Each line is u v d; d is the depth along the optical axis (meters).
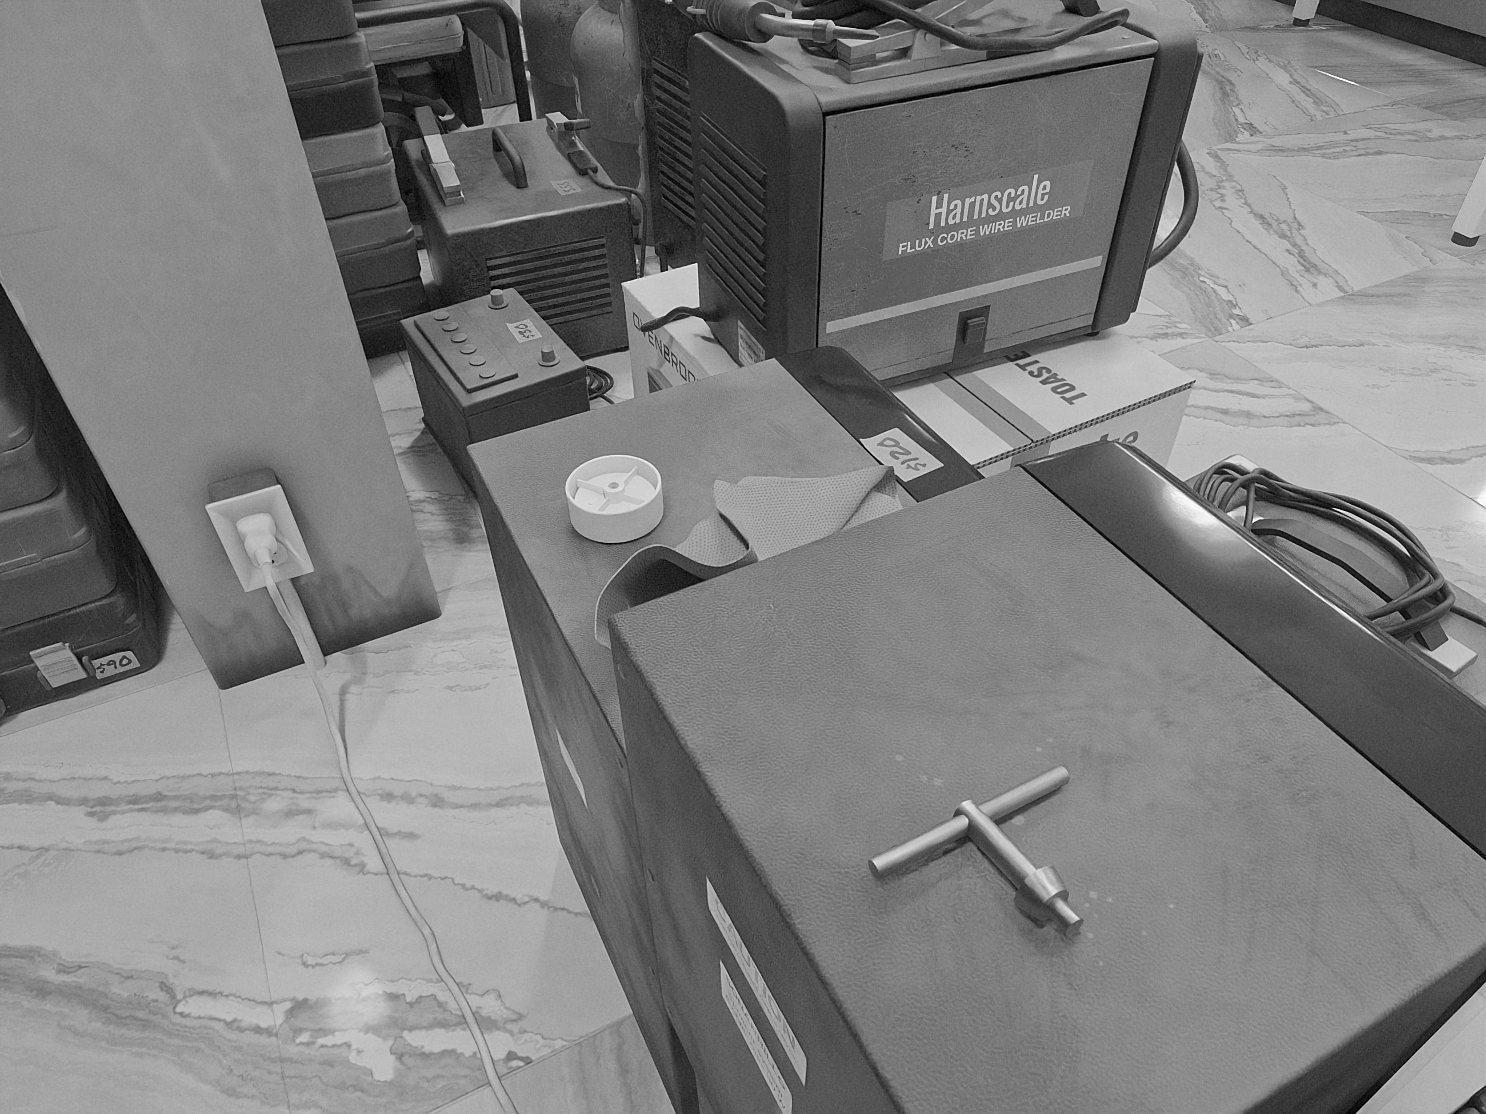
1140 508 0.419
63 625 1.131
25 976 0.948
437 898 0.999
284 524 1.051
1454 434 1.519
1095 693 0.351
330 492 1.104
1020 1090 0.258
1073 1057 0.264
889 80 0.864
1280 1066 0.261
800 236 0.894
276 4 1.355
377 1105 0.862
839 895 0.297
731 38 0.923
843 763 0.331
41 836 1.056
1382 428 1.532
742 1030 0.400
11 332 1.071
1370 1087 0.372
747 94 0.877
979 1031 0.269
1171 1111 0.254
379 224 1.582
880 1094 0.264
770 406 0.741
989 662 0.361
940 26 0.846
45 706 1.182
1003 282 1.026
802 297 0.934
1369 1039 0.281
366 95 1.468
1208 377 1.639
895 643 0.369
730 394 0.753
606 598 0.556
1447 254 1.927
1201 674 0.356
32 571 1.072
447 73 2.193
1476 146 2.295
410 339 1.421
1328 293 1.828
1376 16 2.876
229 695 1.190
